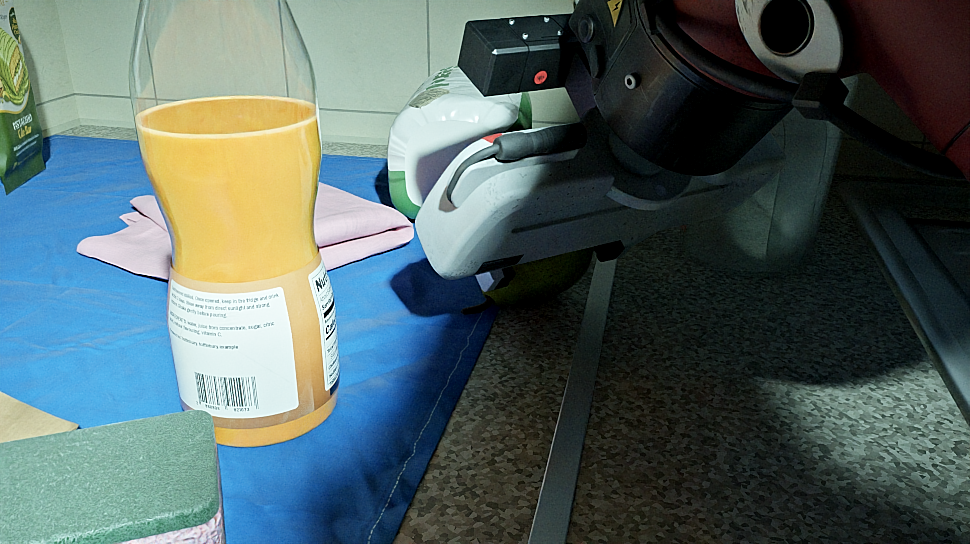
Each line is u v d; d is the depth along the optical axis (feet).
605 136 1.316
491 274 1.449
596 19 1.196
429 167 1.951
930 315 1.582
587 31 1.211
